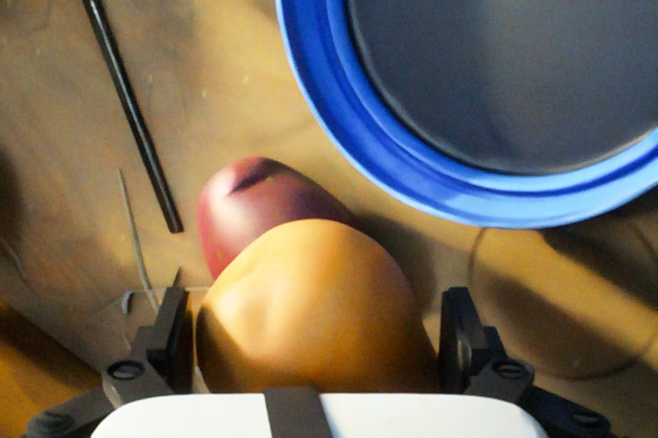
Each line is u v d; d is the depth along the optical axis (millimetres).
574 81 342
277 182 377
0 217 554
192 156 460
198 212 394
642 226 348
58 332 553
